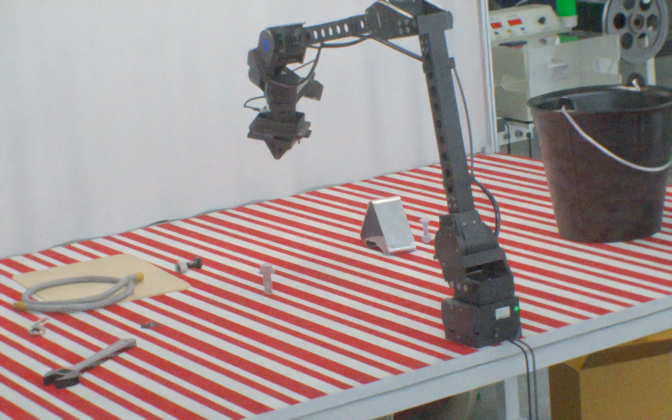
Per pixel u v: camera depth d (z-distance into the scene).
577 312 3.160
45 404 2.924
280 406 2.816
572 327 3.096
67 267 3.794
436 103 3.061
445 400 5.203
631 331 3.183
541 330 3.077
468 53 4.546
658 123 3.551
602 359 4.888
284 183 4.289
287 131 3.496
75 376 3.007
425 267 3.550
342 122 4.363
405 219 3.695
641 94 3.744
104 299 3.516
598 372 4.929
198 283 3.586
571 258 3.516
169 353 3.142
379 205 3.695
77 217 4.046
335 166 4.378
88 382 3.020
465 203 3.049
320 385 2.899
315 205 4.173
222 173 4.216
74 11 3.964
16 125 3.926
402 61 4.423
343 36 3.247
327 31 3.290
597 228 3.597
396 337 3.115
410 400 2.947
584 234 3.615
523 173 4.309
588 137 3.502
